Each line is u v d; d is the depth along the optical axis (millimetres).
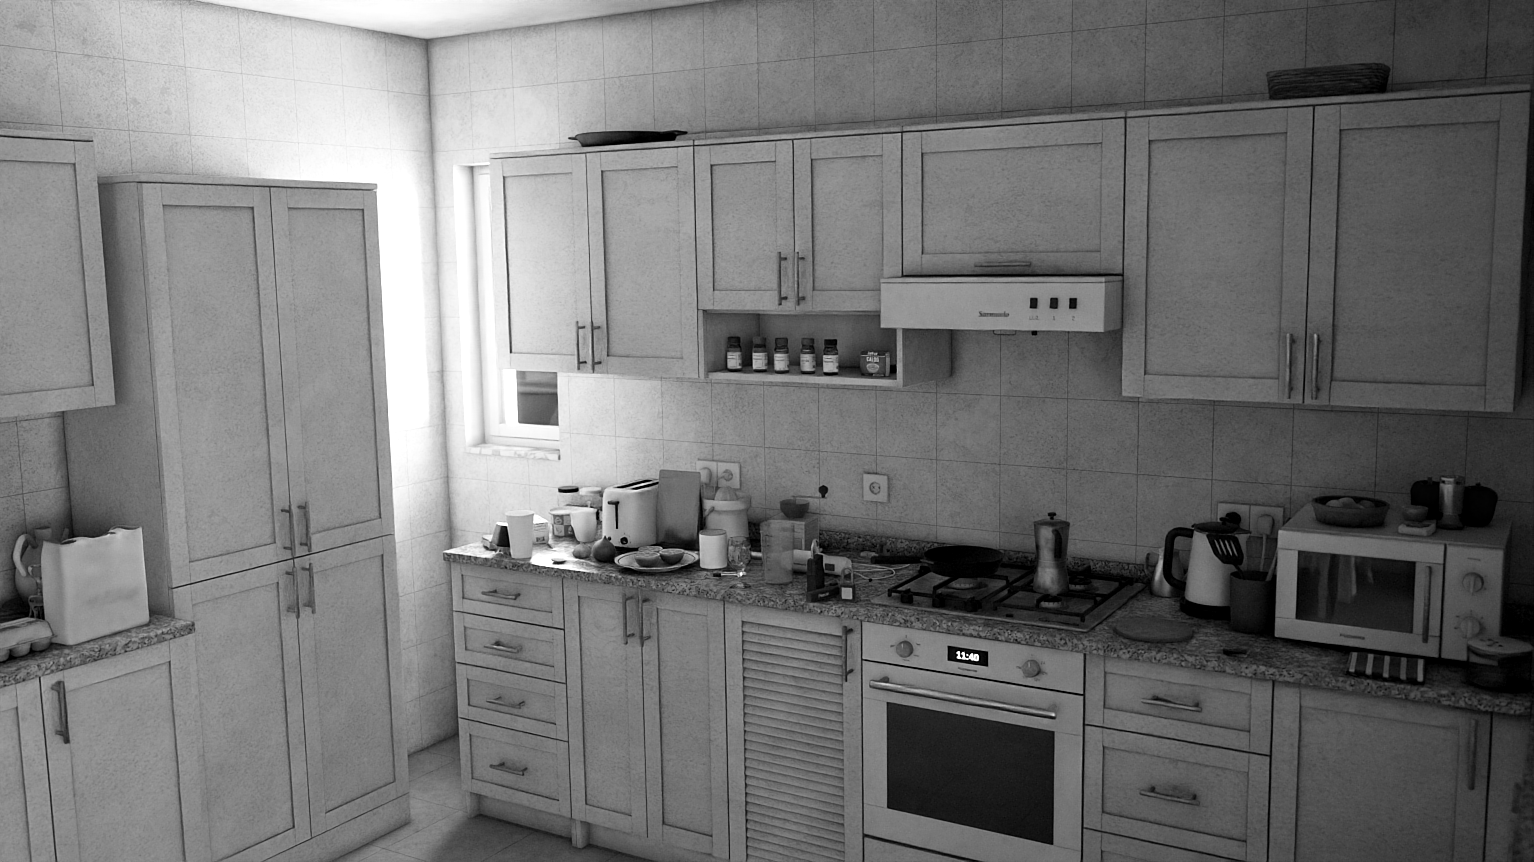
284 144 4352
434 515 5011
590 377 4649
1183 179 3219
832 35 4014
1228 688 3046
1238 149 3146
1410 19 3218
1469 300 2935
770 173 3806
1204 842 3118
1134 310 3310
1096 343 3710
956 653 3389
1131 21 3557
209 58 4101
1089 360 3726
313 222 3928
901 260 3620
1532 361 3172
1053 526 3381
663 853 4046
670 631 3865
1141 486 3693
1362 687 2867
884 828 3561
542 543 4340
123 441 3620
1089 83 3634
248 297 3752
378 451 4177
